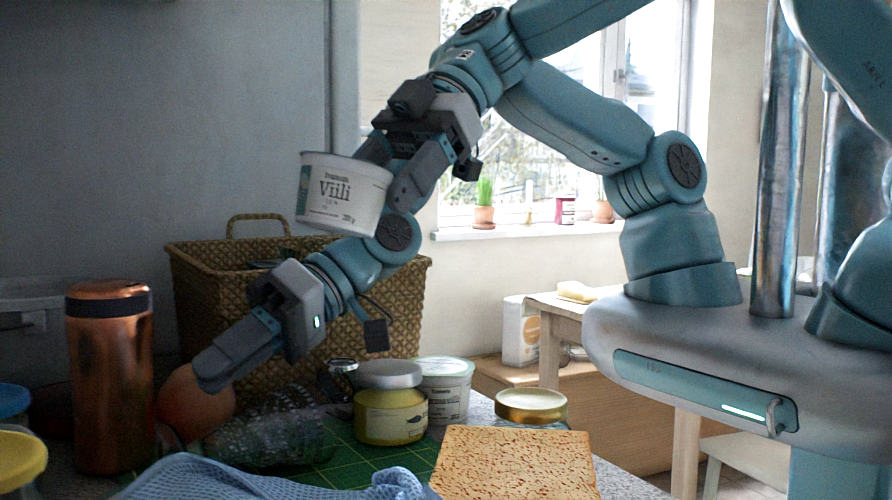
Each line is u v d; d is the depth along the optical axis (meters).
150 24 1.099
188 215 1.155
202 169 1.156
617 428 2.825
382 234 0.795
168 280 1.152
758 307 0.963
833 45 0.734
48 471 0.737
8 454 0.461
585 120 1.005
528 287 2.977
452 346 2.844
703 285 1.014
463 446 0.631
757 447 2.013
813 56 0.768
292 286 0.729
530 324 2.734
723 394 0.870
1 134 1.027
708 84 3.305
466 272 2.835
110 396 0.709
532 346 2.757
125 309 0.705
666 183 1.044
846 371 0.775
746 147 3.459
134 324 0.712
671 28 3.351
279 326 0.733
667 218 1.044
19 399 0.647
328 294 0.757
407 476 0.574
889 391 0.750
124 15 1.081
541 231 2.919
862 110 0.759
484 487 0.555
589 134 1.010
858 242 0.859
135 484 0.551
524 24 0.785
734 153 3.427
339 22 1.230
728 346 0.872
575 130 1.004
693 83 3.377
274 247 1.170
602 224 3.098
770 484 1.829
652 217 1.070
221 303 0.857
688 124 3.414
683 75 3.389
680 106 3.402
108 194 1.099
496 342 2.936
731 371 0.861
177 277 1.045
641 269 1.058
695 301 1.011
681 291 1.016
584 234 3.077
